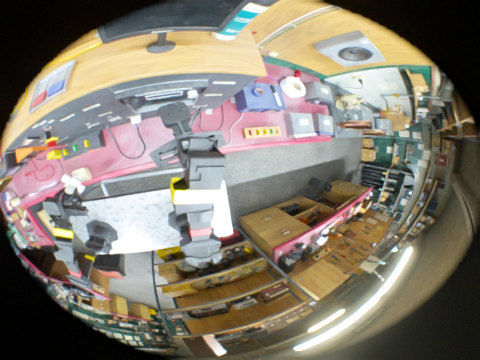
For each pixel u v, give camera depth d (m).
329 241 1.567
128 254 1.317
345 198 2.081
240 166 1.613
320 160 2.210
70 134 0.221
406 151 1.978
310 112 0.739
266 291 0.775
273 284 0.821
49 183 0.260
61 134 0.177
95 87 0.094
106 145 0.385
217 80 0.223
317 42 0.217
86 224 0.434
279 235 1.312
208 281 0.936
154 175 1.247
